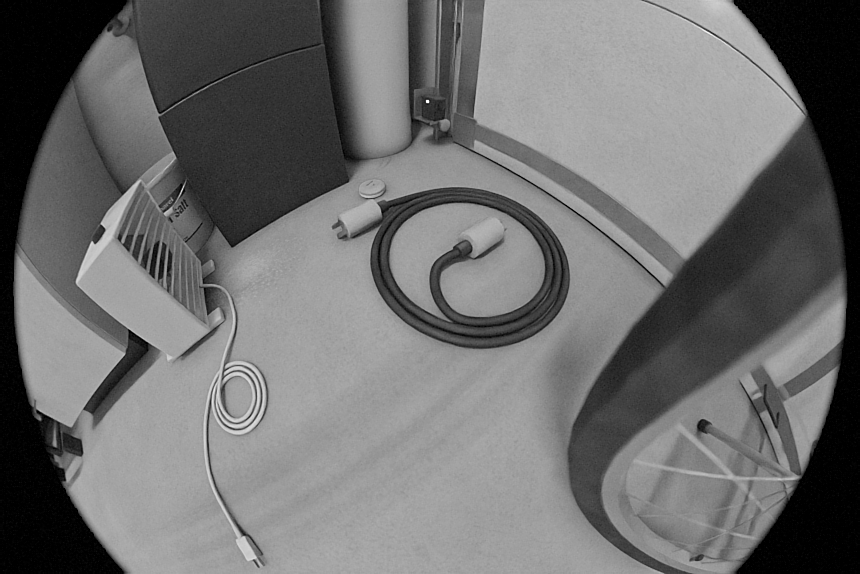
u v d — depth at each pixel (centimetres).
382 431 29.3
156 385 27.7
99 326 16.7
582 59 29.8
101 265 12.7
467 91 56.3
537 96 43.4
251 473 23.6
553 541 19.4
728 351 5.0
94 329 15.2
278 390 31.3
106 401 21.0
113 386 23.6
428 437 29.0
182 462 21.3
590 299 41.1
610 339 36.5
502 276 43.5
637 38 18.2
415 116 62.4
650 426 9.8
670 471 21.6
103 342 17.1
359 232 47.8
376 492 24.6
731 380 5.3
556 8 24.3
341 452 27.3
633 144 33.5
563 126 43.7
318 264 44.5
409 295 41.0
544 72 37.9
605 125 36.0
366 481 25.3
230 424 26.6
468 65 49.9
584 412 14.3
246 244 47.8
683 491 18.4
